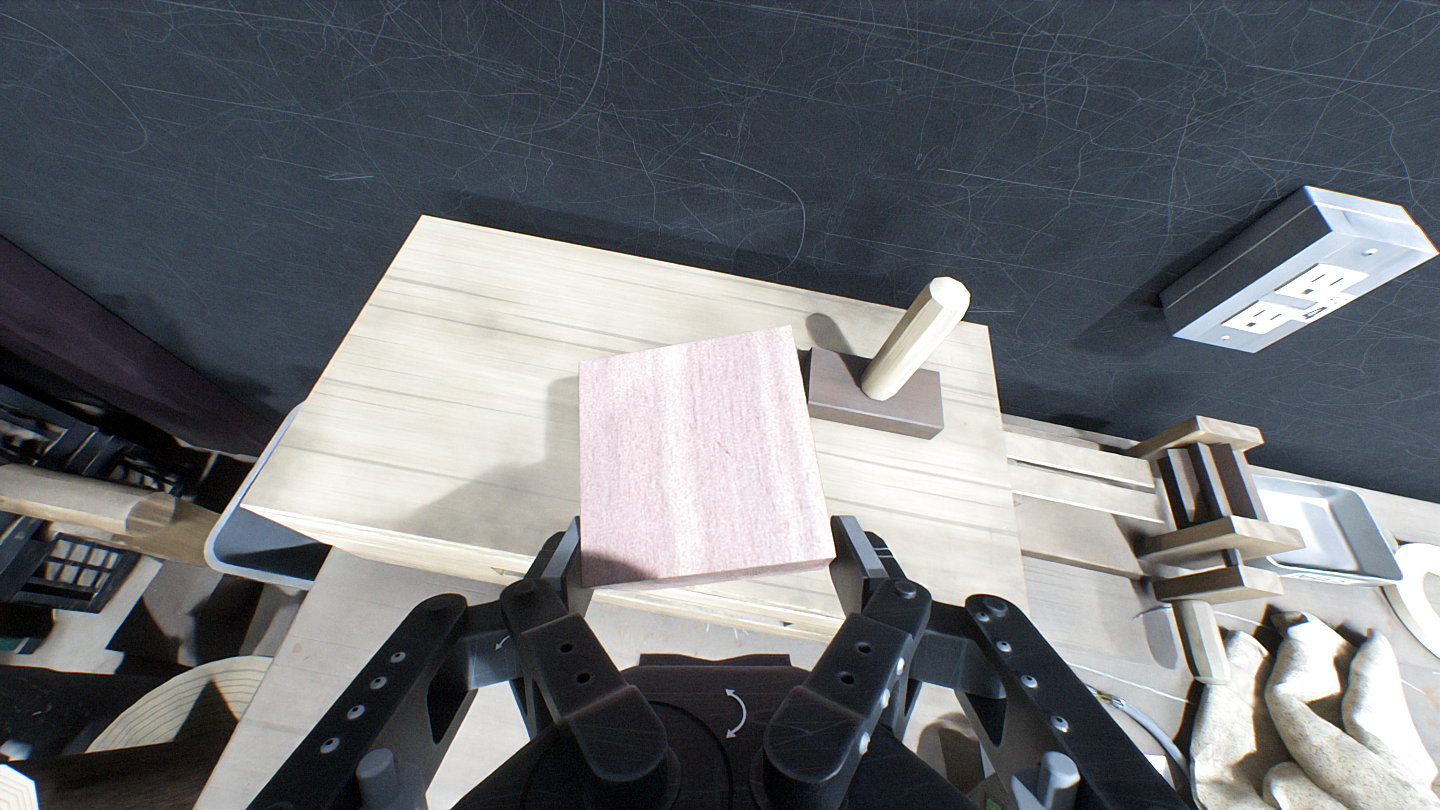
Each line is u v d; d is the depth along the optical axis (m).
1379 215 0.340
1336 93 0.302
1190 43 0.293
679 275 0.439
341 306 0.698
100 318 0.818
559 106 0.393
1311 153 0.331
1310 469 0.634
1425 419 0.524
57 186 0.581
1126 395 0.573
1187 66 0.303
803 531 0.137
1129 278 0.438
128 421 1.321
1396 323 0.431
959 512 0.362
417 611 0.117
